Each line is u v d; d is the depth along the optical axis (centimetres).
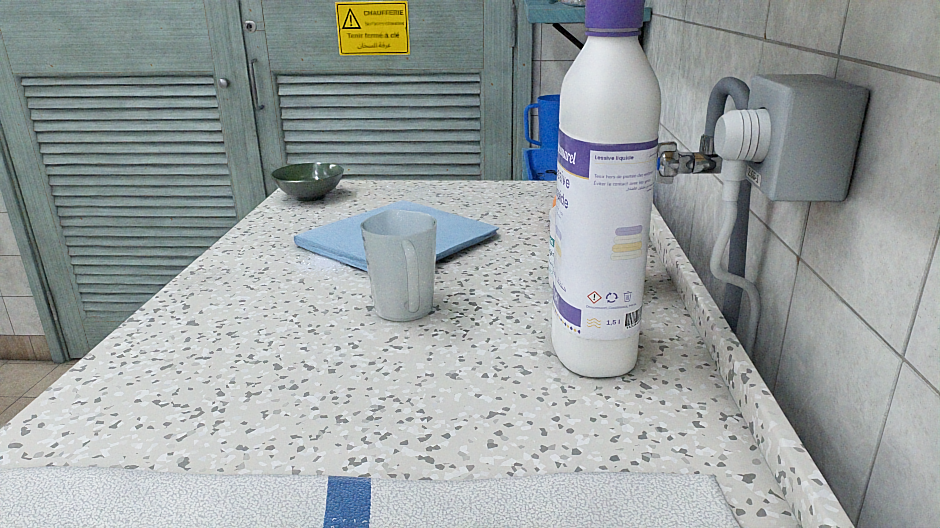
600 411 50.2
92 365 57.6
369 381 54.6
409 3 179.4
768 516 40.2
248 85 189.8
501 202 98.4
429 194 102.7
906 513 37.0
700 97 79.2
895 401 38.2
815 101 41.3
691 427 48.3
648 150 47.2
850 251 43.5
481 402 51.6
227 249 82.6
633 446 46.4
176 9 183.9
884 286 39.5
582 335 53.0
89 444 47.6
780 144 42.6
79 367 57.4
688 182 83.9
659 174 63.2
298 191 97.2
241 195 204.4
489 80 186.0
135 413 51.0
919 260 36.1
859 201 42.5
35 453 46.8
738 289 59.9
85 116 198.8
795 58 52.4
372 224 85.6
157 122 198.7
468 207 96.5
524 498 41.2
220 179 204.3
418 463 45.1
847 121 41.6
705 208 76.5
